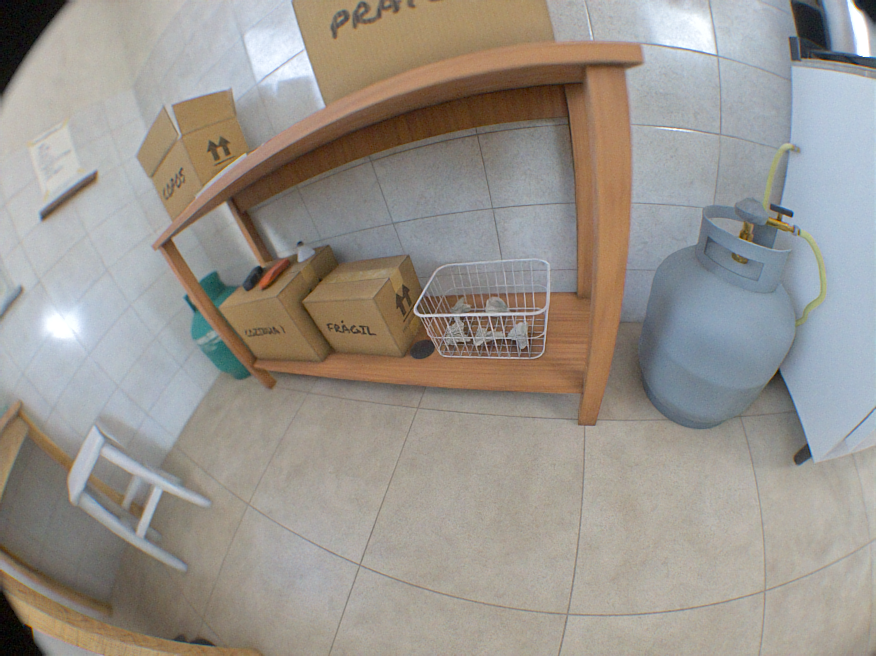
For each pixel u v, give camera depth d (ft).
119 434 2.075
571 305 2.521
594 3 0.912
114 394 2.085
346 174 2.347
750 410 1.700
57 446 0.984
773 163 1.069
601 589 1.255
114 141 1.413
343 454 2.434
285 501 2.142
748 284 1.103
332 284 2.454
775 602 0.607
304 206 2.680
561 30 1.151
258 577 1.584
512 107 1.582
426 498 2.007
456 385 2.193
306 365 2.769
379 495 2.086
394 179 2.319
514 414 2.384
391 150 2.119
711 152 1.404
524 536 1.656
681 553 1.227
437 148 2.047
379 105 0.926
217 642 1.016
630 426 2.021
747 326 1.110
